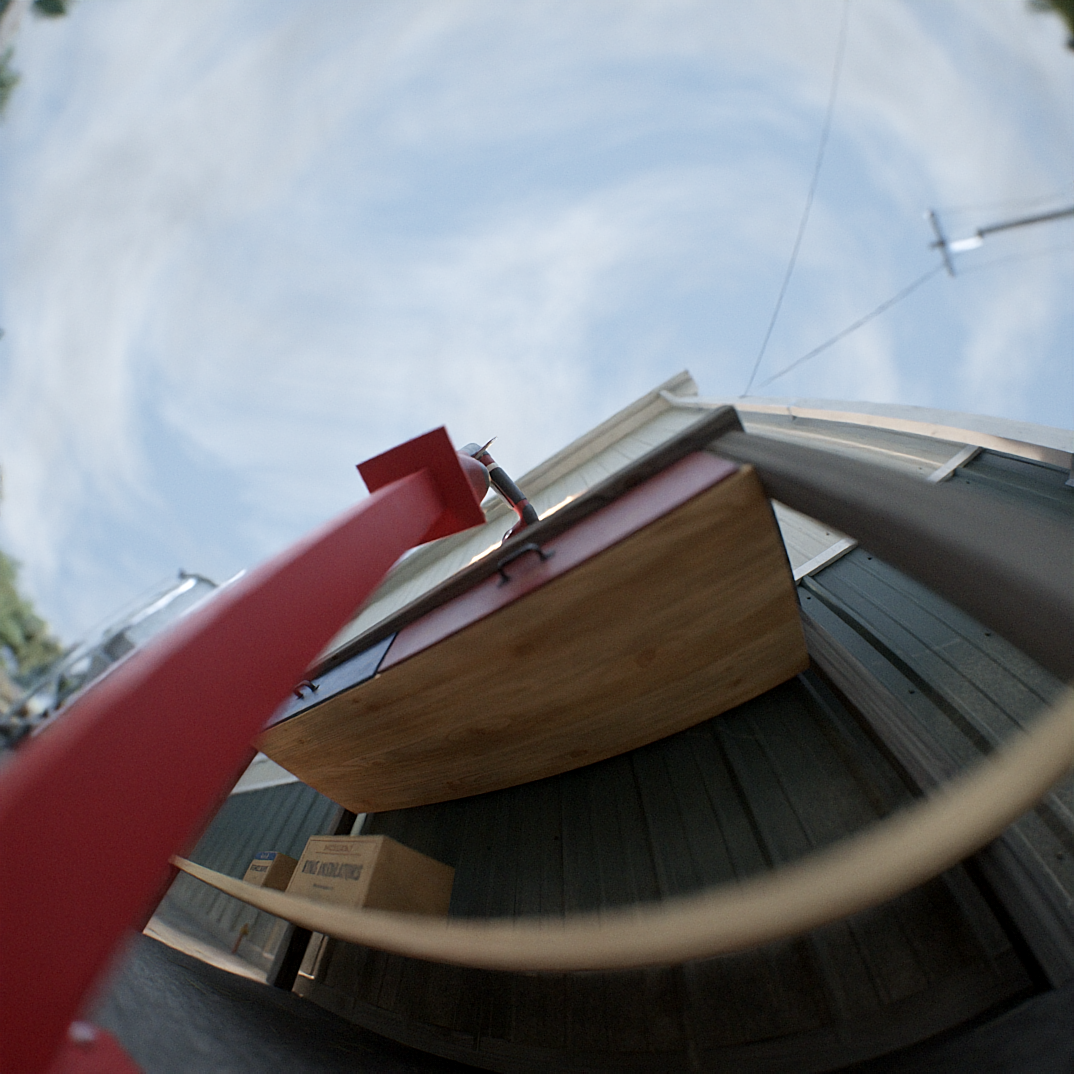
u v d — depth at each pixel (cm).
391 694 67.4
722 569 50.3
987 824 6.2
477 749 74.5
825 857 34.5
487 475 97.3
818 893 9.6
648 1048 22.7
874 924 22.0
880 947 18.9
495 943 15.5
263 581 23.9
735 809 51.2
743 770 55.6
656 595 52.9
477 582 73.6
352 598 34.1
